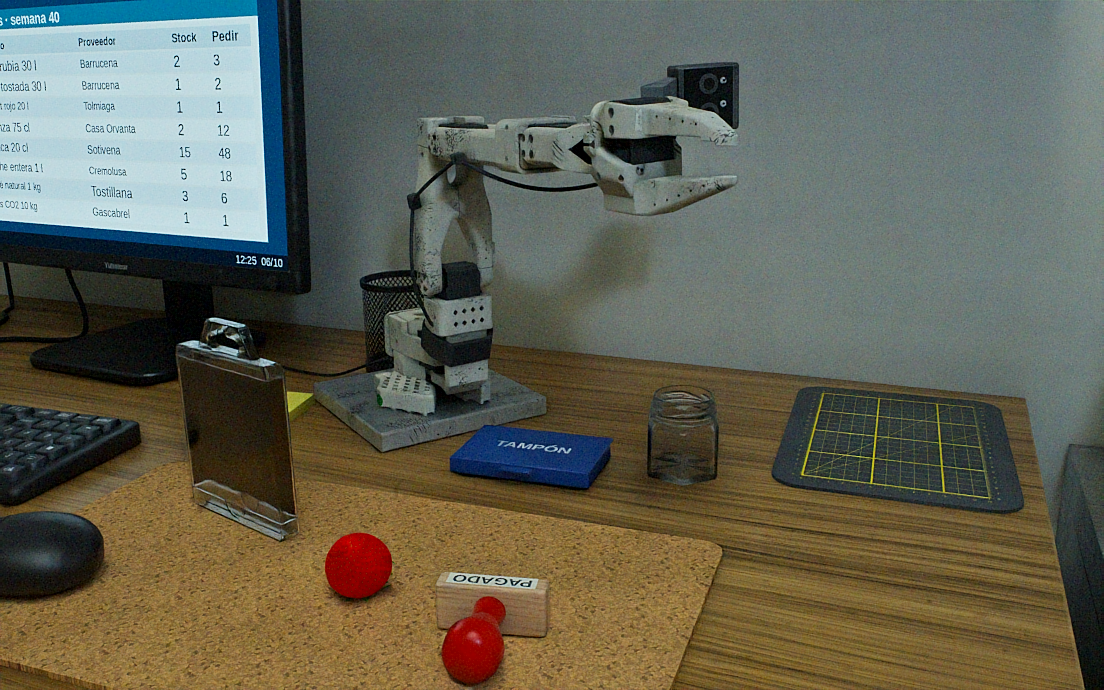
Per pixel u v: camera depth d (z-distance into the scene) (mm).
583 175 1015
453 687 484
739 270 977
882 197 905
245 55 897
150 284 1295
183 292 1114
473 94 1040
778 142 929
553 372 996
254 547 631
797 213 939
